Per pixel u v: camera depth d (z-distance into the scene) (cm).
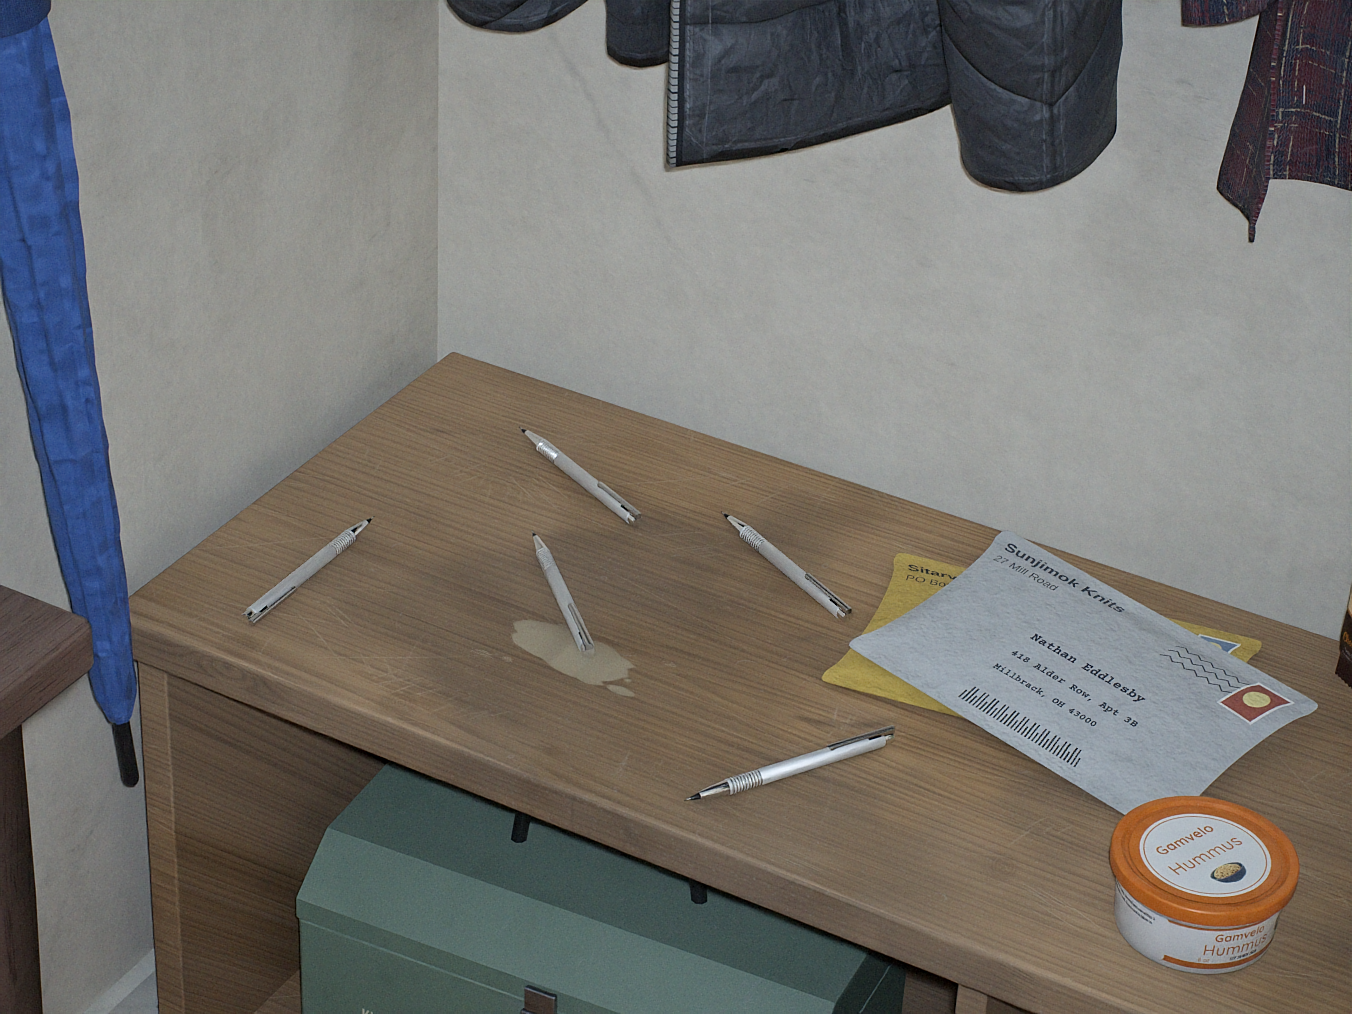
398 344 212.4
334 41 193.5
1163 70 179.2
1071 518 196.9
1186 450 190.3
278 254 195.2
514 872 196.5
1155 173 182.5
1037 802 170.6
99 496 171.5
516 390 206.4
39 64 153.9
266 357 197.6
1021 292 191.0
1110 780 170.4
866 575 189.2
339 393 207.2
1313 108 175.4
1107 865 166.2
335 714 176.4
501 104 204.7
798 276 199.0
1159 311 186.7
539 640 181.7
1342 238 178.4
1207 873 158.6
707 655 181.2
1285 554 190.1
